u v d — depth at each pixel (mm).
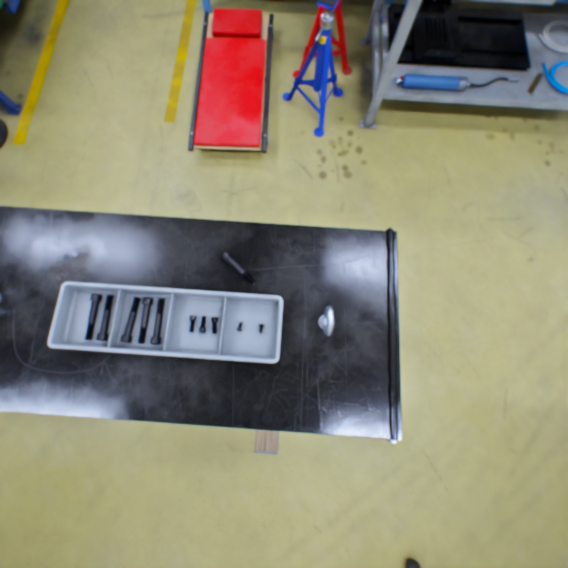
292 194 1526
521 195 1531
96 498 1203
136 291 530
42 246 564
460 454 1248
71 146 1585
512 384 1314
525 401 1298
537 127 1629
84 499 1202
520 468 1236
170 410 498
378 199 1522
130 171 1552
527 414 1286
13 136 1597
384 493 1212
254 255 562
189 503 1200
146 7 1816
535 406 1293
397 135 1612
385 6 1563
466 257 1451
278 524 1185
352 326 532
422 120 1635
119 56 1727
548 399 1300
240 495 1208
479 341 1357
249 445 1251
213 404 500
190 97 1663
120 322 526
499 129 1624
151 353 490
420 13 1508
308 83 1527
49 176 1542
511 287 1417
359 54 1740
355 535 1178
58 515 1188
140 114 1634
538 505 1205
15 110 1621
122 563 1152
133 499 1203
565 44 1510
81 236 569
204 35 1653
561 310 1393
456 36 1474
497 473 1232
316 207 1509
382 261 561
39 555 1156
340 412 498
